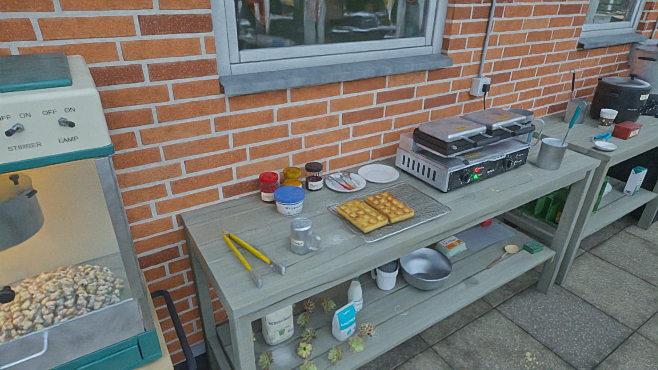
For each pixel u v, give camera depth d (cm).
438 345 195.9
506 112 177.1
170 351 164.7
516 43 207.1
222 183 146.7
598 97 242.6
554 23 218.3
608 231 288.9
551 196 252.4
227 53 132.8
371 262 128.2
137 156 126.1
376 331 165.6
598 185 204.6
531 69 224.0
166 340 161.3
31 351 83.4
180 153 133.2
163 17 114.5
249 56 138.6
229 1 127.8
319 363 151.3
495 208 153.6
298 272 114.3
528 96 233.2
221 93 132.8
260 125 145.6
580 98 268.4
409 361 187.4
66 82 70.3
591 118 250.8
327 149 167.0
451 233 147.7
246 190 153.3
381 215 135.0
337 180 166.2
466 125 160.1
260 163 151.9
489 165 164.2
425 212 145.2
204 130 134.7
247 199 151.8
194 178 139.6
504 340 199.2
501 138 168.3
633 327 208.1
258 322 169.0
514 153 171.1
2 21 96.2
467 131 154.5
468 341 198.3
